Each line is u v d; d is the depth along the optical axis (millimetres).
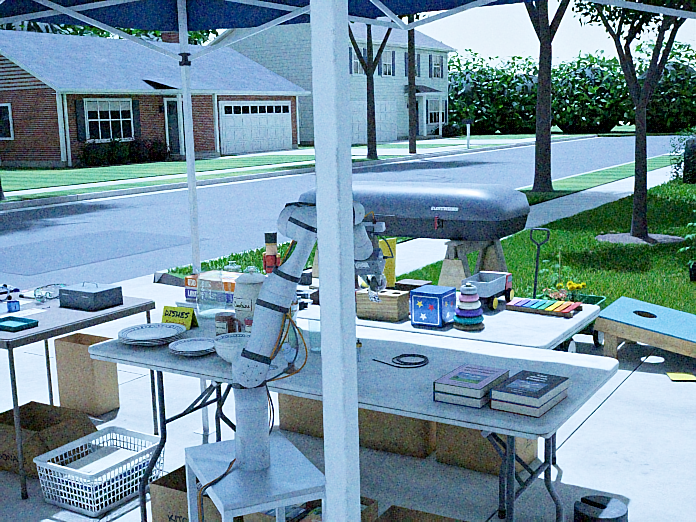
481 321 3407
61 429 3939
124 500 3637
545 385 2501
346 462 960
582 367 2868
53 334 3734
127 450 3876
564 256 9006
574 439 4204
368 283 2847
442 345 3184
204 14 4049
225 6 3978
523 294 7280
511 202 5751
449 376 2611
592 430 4315
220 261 9513
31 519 3509
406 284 3974
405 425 4035
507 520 2659
